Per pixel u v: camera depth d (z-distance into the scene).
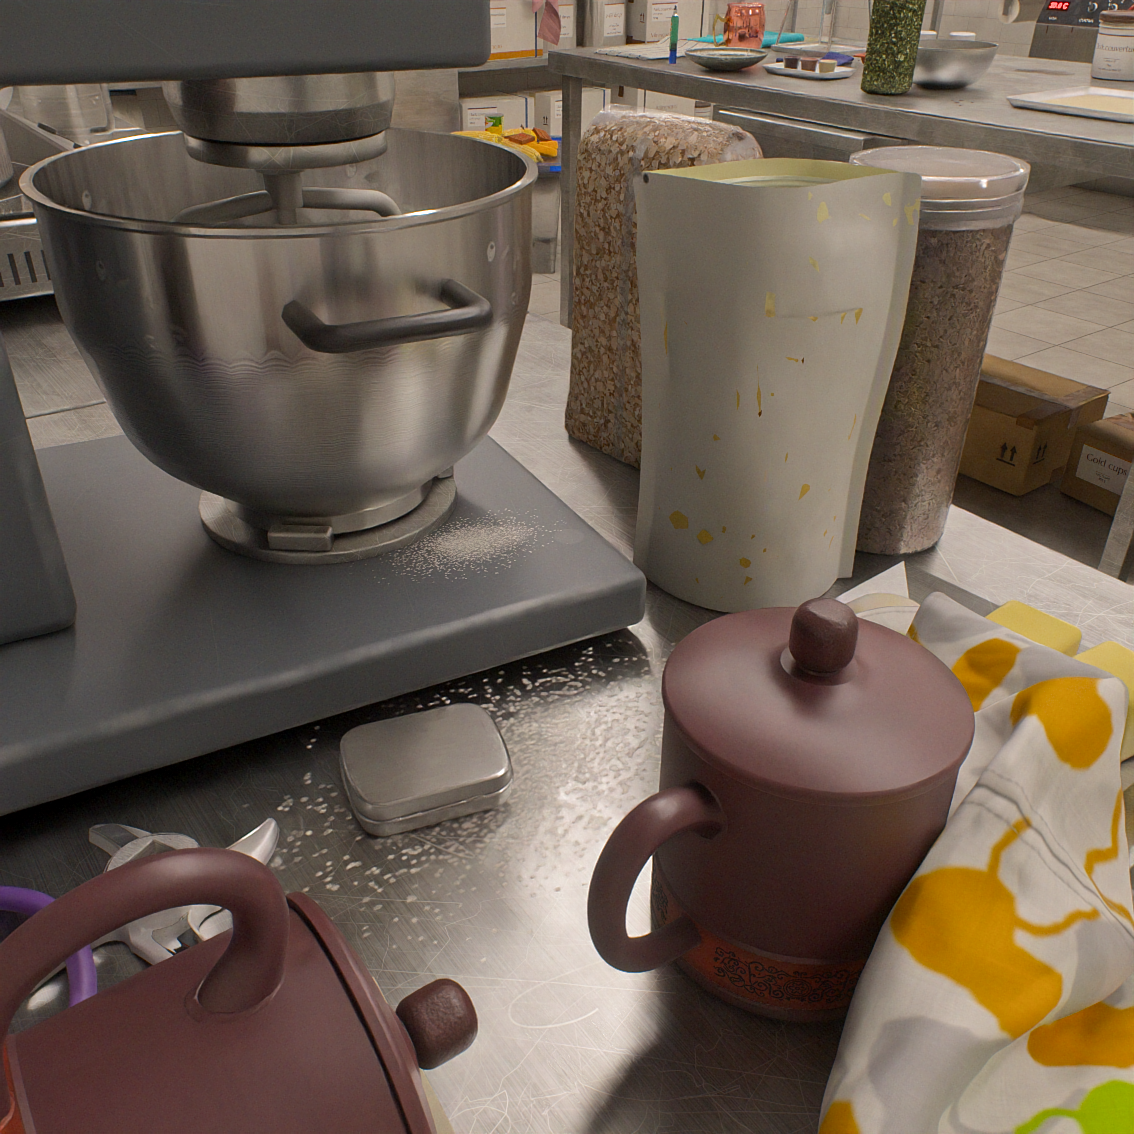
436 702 0.452
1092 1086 0.284
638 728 0.439
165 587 0.463
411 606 0.452
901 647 0.324
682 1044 0.318
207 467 0.432
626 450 0.641
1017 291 3.976
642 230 0.451
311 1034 0.222
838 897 0.296
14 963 0.195
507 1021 0.323
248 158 0.413
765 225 0.424
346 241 0.376
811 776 0.278
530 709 0.449
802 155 2.024
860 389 0.476
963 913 0.287
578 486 0.624
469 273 0.412
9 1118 0.206
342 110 0.409
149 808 0.398
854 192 0.433
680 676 0.314
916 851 0.297
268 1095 0.214
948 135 1.767
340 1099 0.217
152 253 0.375
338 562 0.482
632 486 0.625
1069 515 2.079
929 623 0.422
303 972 0.232
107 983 0.334
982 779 0.304
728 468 0.472
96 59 0.347
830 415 0.468
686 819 0.285
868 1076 0.263
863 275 0.445
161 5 0.348
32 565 0.412
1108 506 2.073
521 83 5.297
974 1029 0.266
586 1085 0.306
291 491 0.437
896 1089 0.258
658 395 0.488
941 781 0.284
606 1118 0.298
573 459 0.655
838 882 0.293
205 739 0.407
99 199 0.487
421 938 0.349
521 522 0.515
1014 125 1.678
